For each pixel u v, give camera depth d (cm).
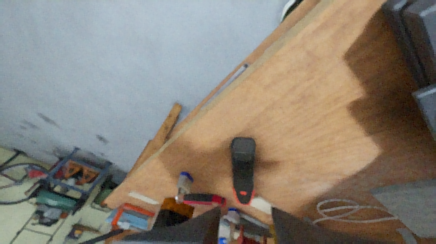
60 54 117.1
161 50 101.1
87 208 311.5
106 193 242.0
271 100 19.2
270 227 55.1
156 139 103.3
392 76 14.9
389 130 19.3
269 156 27.4
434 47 9.6
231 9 79.2
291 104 19.1
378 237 44.2
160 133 107.3
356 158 23.9
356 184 28.8
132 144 193.7
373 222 39.4
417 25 9.2
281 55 15.3
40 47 115.8
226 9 79.6
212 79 109.6
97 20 94.7
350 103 17.7
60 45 111.6
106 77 125.0
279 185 34.3
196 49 96.7
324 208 38.6
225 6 78.8
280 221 8.5
